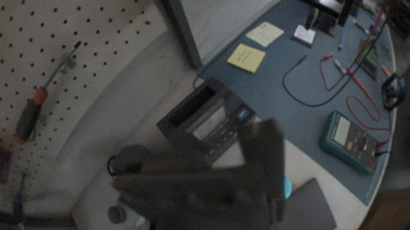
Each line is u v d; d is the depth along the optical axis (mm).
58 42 132
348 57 336
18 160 125
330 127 252
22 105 117
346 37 366
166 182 57
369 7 402
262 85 358
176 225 59
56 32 122
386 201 287
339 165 245
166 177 58
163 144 351
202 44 401
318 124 292
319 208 212
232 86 372
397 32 1158
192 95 303
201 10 320
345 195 215
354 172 226
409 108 768
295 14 445
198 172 55
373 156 194
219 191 56
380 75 284
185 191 59
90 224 292
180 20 266
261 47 405
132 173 76
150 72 330
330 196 227
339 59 341
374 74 284
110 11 169
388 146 209
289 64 366
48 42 119
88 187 340
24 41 84
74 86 190
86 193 334
